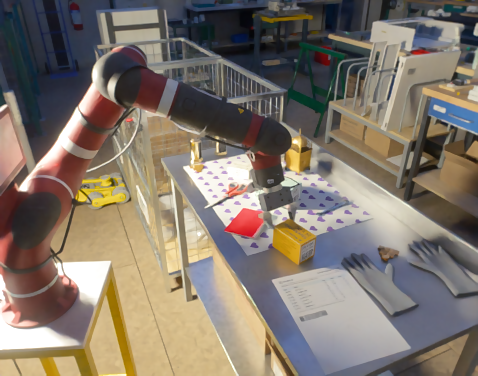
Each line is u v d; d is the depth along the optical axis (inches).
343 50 166.61
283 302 39.48
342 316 37.80
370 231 49.26
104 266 51.15
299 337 35.84
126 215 113.01
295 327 36.81
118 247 100.58
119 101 35.15
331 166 62.48
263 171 43.59
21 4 235.88
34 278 41.51
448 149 108.98
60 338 41.57
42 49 252.81
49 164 42.97
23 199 38.46
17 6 205.51
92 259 96.76
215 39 284.02
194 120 35.91
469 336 42.49
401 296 39.38
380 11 338.05
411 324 36.86
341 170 60.28
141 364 71.54
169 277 84.51
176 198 70.94
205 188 59.01
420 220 47.81
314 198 56.04
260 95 72.58
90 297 46.52
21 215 37.88
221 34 293.55
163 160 67.54
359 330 36.36
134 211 114.72
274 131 37.94
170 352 73.60
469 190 104.45
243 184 59.08
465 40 182.07
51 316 43.65
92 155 44.66
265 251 46.32
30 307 43.01
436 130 120.00
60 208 39.81
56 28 250.31
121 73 33.27
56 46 254.97
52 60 257.94
